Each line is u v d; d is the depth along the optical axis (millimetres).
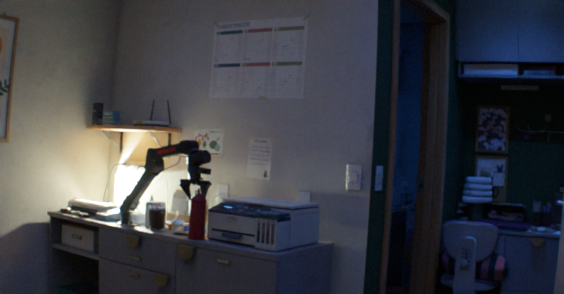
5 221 3015
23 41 3063
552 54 3493
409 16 5231
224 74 3204
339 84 2838
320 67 2895
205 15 3293
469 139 4113
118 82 3659
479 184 3887
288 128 2981
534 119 3861
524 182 3888
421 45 5462
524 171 3891
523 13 3597
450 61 3776
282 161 2994
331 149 2851
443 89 3662
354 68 2798
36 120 3184
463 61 3824
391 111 2899
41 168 3230
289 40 2992
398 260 5523
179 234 2800
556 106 3777
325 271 2768
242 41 3147
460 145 4049
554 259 3316
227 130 3182
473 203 3937
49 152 3277
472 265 3424
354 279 2764
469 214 3955
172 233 2815
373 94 2743
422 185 3741
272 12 3053
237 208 2670
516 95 3934
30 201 3166
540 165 3830
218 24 3239
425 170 3697
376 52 2740
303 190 2926
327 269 2784
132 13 3619
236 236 2587
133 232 2847
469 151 4111
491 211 3959
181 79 3370
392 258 5557
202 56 3292
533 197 3850
